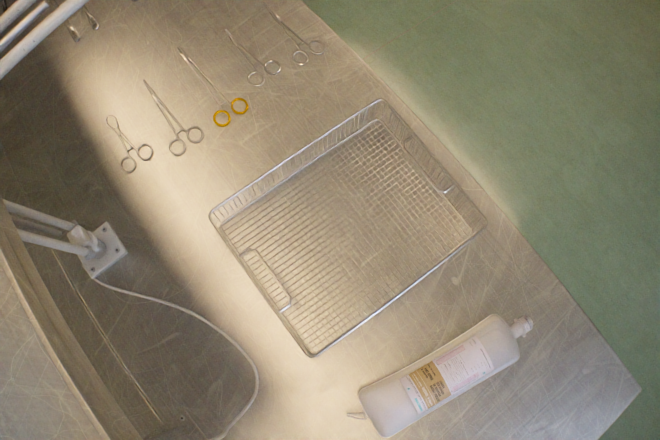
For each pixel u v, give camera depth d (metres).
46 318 0.215
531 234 1.623
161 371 0.696
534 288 0.728
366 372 0.697
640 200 1.655
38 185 0.778
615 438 1.415
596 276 1.579
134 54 0.847
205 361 0.701
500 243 0.749
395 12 1.871
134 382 0.693
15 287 0.208
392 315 0.720
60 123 0.811
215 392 0.689
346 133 0.799
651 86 1.795
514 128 1.732
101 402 0.209
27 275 0.226
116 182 0.779
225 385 0.692
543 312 0.718
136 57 0.845
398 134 0.799
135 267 0.740
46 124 0.811
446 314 0.720
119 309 0.722
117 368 0.696
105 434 0.190
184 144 0.792
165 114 0.808
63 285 0.731
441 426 0.673
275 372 0.698
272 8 0.870
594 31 1.865
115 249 0.734
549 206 1.650
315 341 0.710
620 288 1.565
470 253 0.745
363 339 0.711
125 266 0.740
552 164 1.693
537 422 0.670
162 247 0.749
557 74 1.799
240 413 0.638
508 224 0.757
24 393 0.208
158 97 0.816
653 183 1.674
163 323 0.717
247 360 0.702
